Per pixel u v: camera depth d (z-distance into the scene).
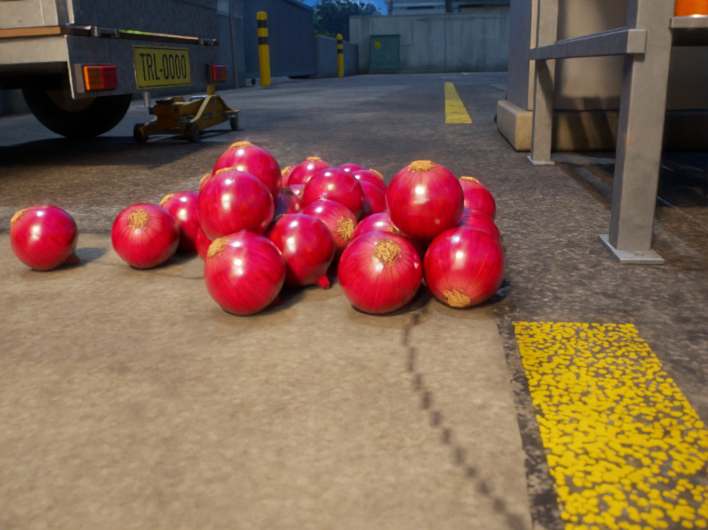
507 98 2.112
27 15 1.174
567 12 1.532
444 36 21.007
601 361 0.468
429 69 21.383
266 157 0.678
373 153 1.661
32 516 0.319
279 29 11.778
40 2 1.164
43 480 0.348
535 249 0.769
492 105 3.510
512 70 1.960
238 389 0.446
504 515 0.313
